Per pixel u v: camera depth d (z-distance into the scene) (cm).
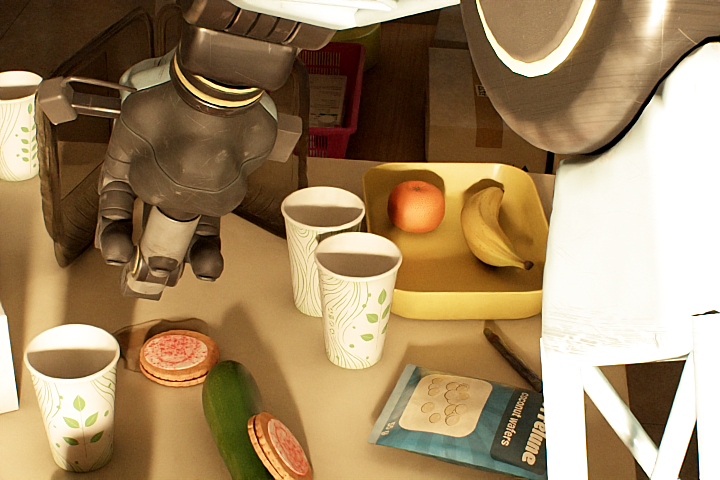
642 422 244.8
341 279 126.4
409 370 130.1
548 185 163.8
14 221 153.3
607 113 31.2
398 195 151.4
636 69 30.0
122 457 121.1
